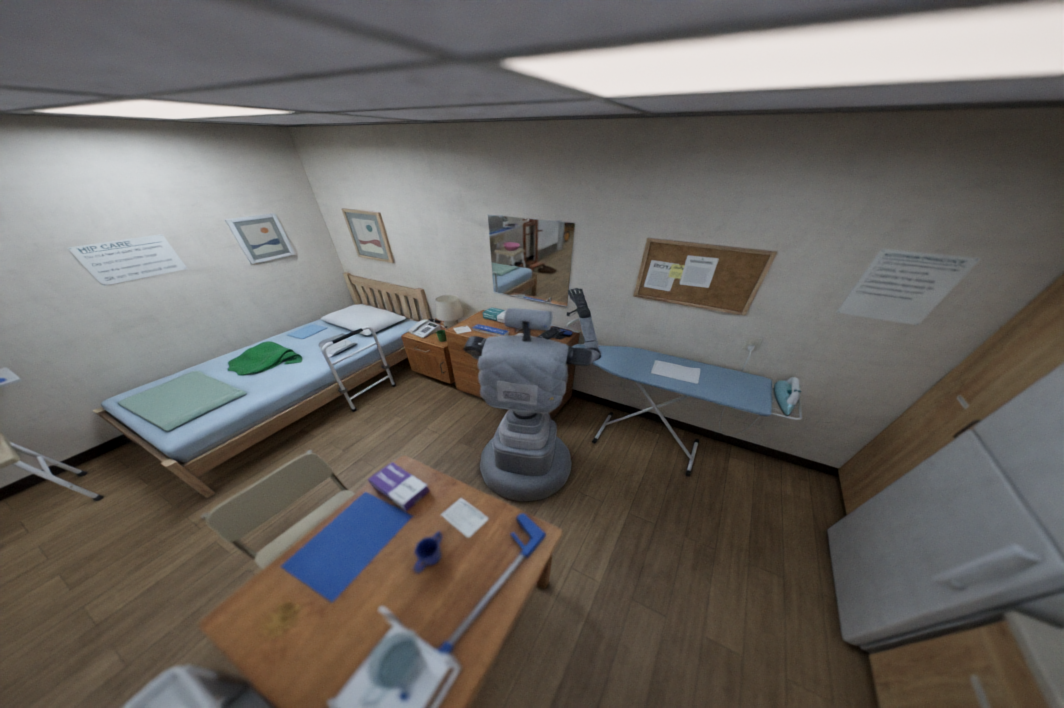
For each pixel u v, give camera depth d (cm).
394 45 48.6
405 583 114.8
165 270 234.1
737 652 147.8
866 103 109.5
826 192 146.5
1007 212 127.1
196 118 186.7
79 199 194.2
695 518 201.2
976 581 106.0
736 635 153.0
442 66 63.0
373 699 88.0
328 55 56.3
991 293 142.0
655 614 159.7
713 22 40.2
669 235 185.4
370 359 284.7
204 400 220.4
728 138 150.4
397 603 109.8
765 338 194.9
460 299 291.8
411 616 106.8
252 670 95.5
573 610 160.9
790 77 70.9
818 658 146.3
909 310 157.3
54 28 44.0
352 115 160.9
